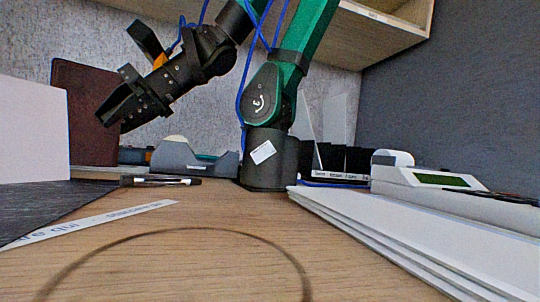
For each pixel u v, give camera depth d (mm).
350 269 113
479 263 99
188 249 115
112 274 88
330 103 634
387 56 604
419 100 528
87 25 509
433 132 489
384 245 133
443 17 497
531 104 353
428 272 108
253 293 85
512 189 363
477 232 153
